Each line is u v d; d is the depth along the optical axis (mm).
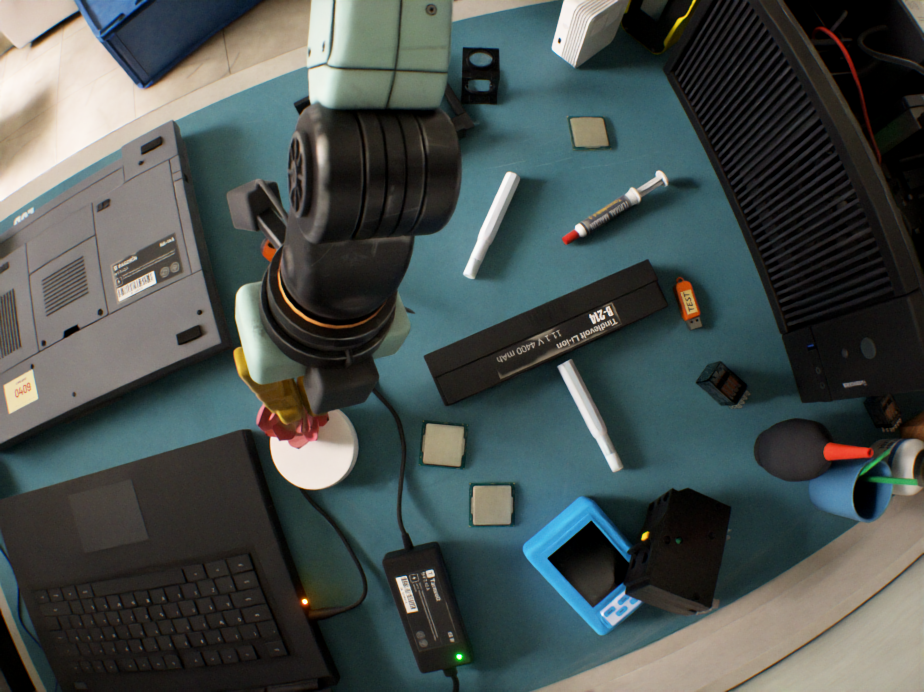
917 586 340
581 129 502
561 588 418
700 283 488
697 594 375
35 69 1448
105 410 456
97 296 442
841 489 403
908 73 410
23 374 428
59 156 1392
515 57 518
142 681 393
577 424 466
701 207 499
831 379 415
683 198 500
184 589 410
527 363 455
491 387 469
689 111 505
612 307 464
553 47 509
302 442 424
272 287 254
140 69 1347
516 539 451
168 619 406
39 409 424
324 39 167
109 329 438
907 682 238
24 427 420
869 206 312
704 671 381
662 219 496
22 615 415
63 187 489
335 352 268
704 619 443
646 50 525
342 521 449
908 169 491
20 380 427
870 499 412
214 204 488
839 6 428
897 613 325
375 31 164
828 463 375
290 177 203
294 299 255
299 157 183
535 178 498
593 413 454
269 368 270
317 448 441
